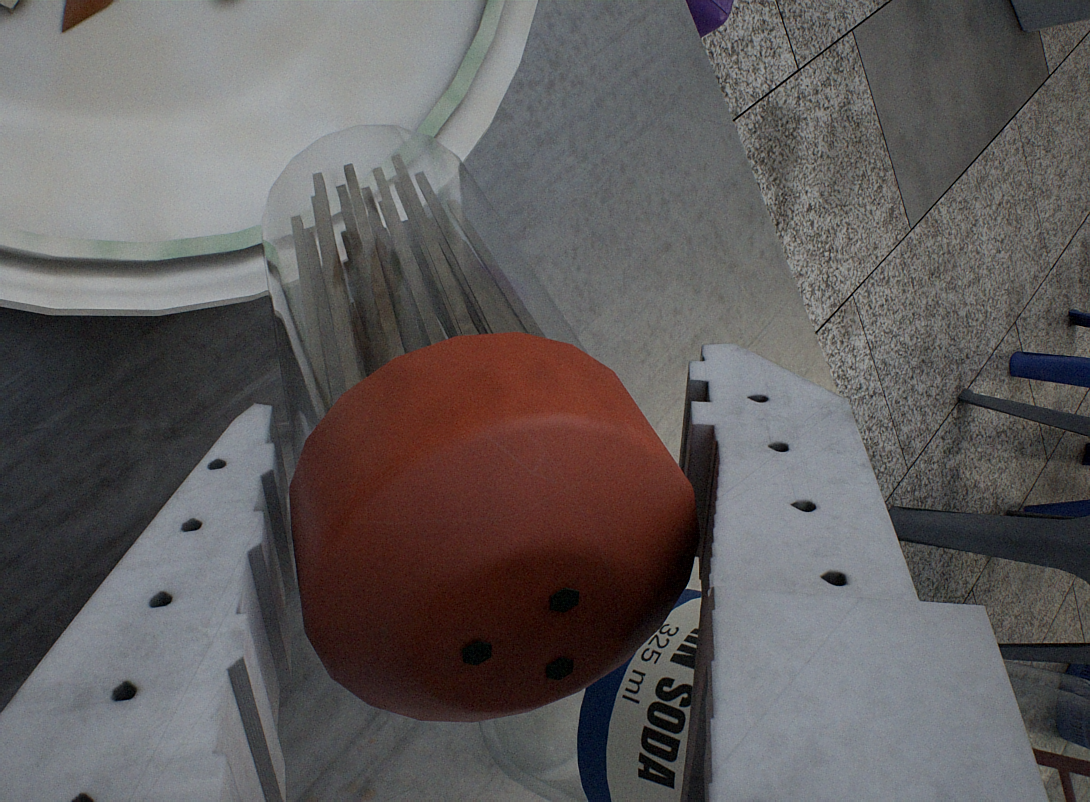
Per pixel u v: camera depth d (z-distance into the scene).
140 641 0.074
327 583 0.079
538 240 0.241
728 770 0.051
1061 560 1.223
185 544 0.084
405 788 0.222
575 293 0.250
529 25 0.203
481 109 0.197
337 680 0.086
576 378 0.085
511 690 0.085
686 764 0.080
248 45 0.181
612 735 0.196
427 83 0.195
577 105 0.247
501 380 0.081
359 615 0.079
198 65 0.175
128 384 0.178
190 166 0.170
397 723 0.220
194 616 0.076
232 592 0.078
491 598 0.078
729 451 0.093
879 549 0.079
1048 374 1.573
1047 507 1.648
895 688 0.055
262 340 0.195
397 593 0.077
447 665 0.081
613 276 0.259
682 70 0.273
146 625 0.075
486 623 0.079
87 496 0.174
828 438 0.095
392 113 0.191
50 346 0.169
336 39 0.191
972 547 1.297
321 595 0.080
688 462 0.101
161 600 0.079
